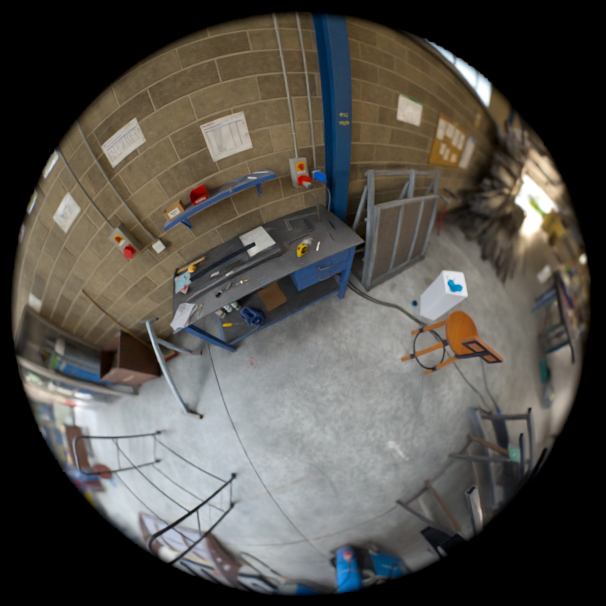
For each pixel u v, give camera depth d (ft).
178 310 3.010
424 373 4.268
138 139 0.922
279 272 3.250
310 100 1.665
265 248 3.637
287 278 5.866
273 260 3.425
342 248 3.389
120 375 3.414
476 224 6.260
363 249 6.789
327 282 5.608
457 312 2.884
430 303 4.609
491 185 3.760
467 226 7.335
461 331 2.661
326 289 5.483
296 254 3.432
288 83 1.206
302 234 3.729
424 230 5.168
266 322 5.159
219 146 2.033
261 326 5.112
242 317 5.240
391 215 3.987
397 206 3.815
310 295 5.441
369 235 4.281
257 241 3.796
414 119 2.209
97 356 3.275
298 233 3.763
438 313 4.604
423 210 4.327
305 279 3.917
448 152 3.437
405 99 1.580
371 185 3.113
